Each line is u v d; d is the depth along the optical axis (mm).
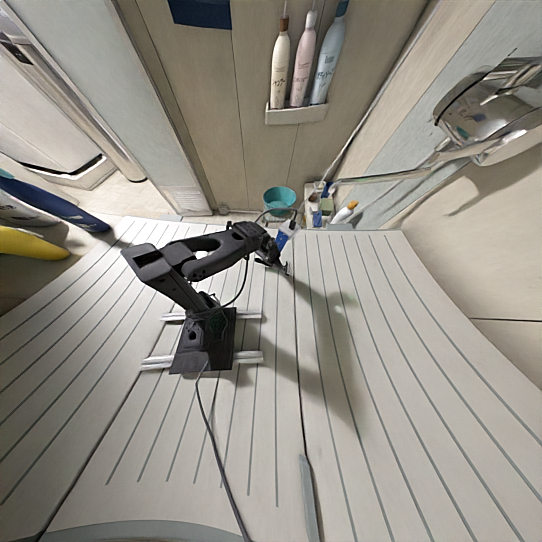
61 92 1231
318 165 977
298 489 234
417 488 241
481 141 326
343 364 293
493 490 247
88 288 400
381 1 640
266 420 259
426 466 248
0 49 1143
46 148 1392
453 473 248
